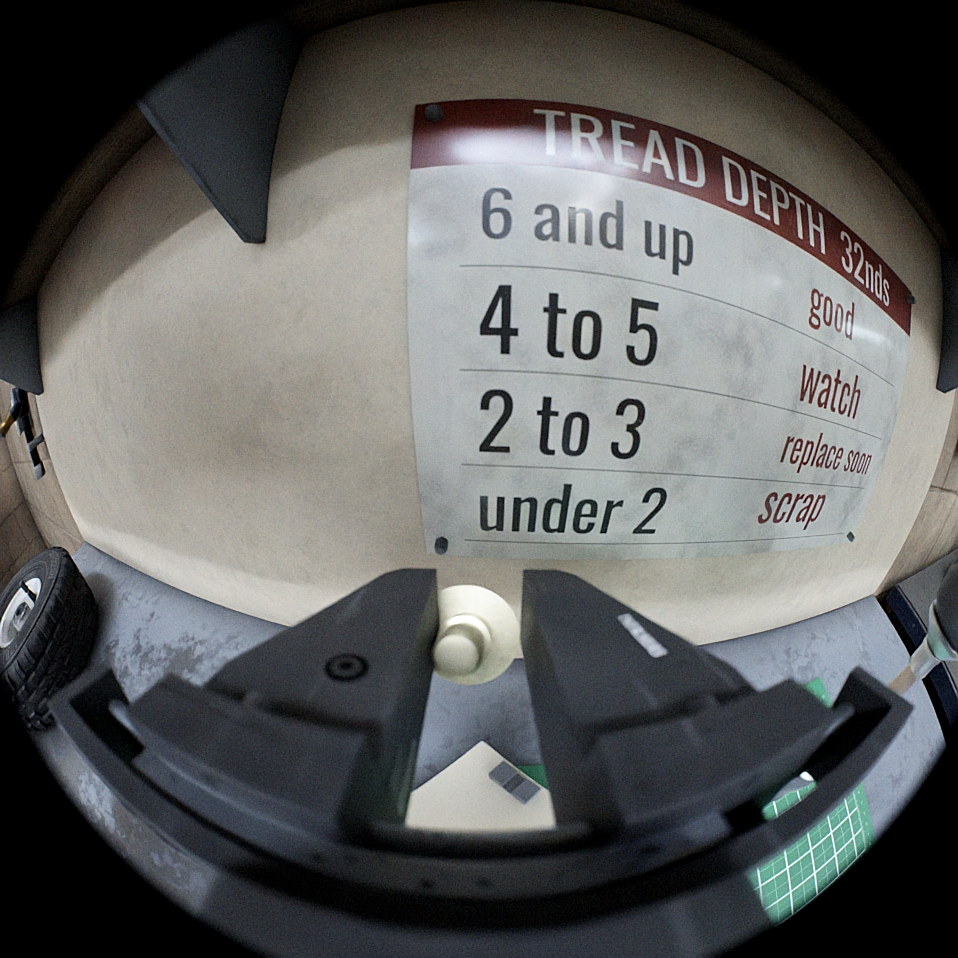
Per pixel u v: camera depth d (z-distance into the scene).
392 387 0.137
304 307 0.118
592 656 0.056
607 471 0.149
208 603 0.241
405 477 0.158
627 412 0.135
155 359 0.125
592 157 0.081
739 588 0.189
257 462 0.158
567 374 0.129
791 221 0.074
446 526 0.169
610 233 0.098
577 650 0.058
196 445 0.154
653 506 0.157
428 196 0.094
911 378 0.090
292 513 0.174
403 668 0.052
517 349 0.125
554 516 0.162
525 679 0.216
